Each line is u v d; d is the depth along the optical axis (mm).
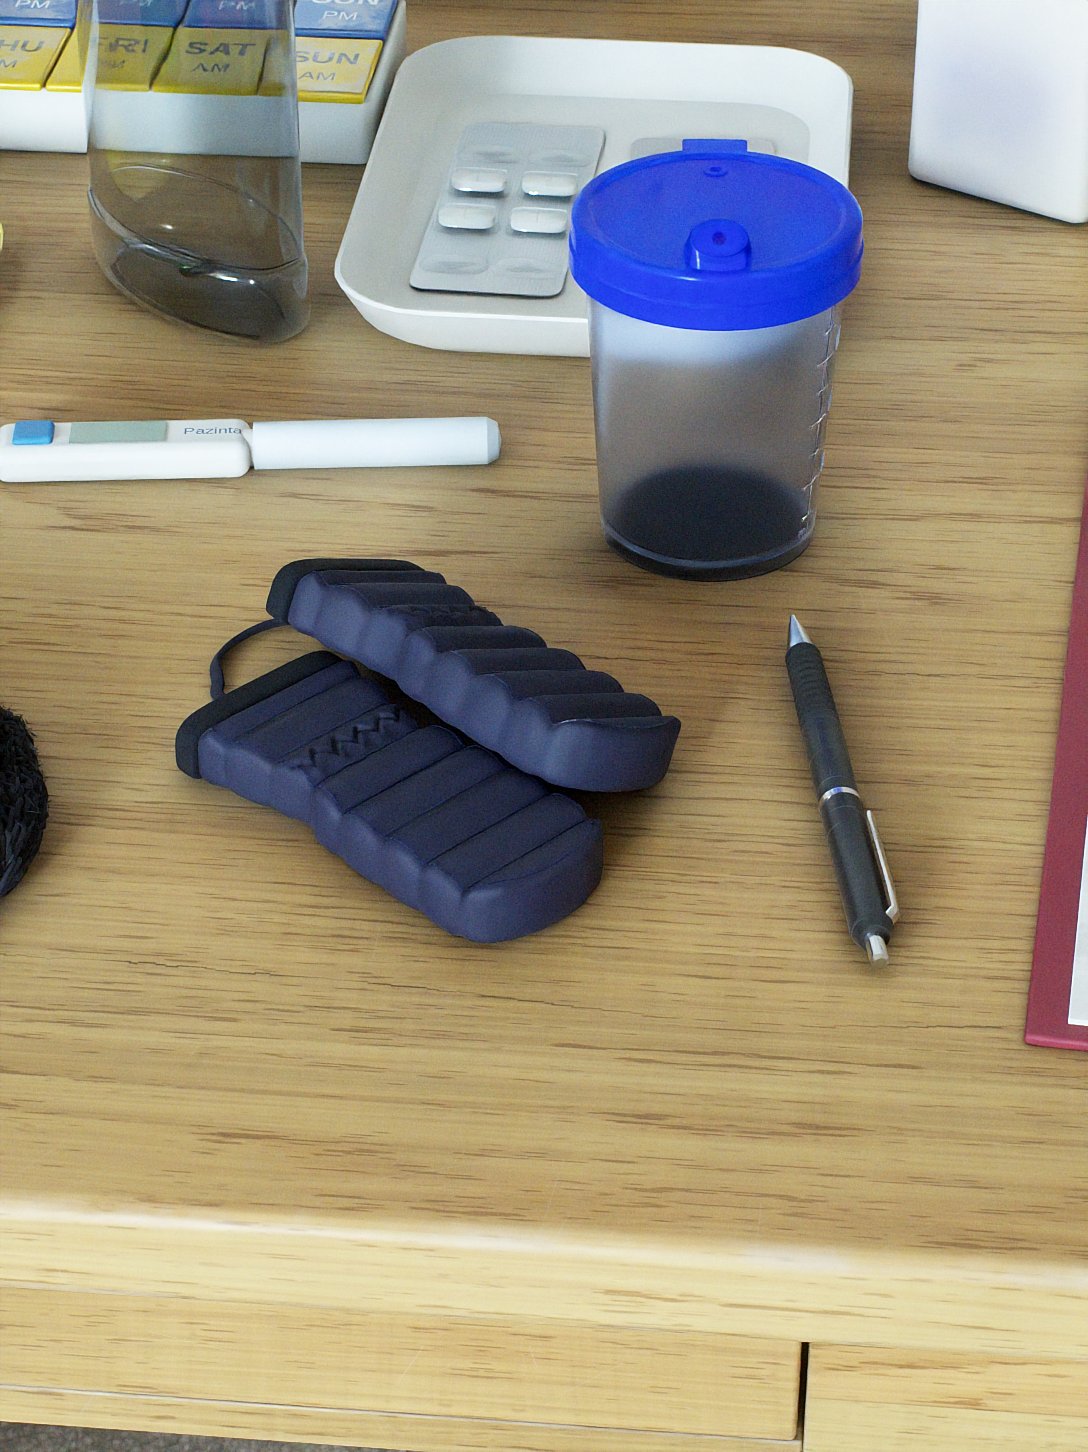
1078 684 850
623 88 1141
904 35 1189
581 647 870
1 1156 711
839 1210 697
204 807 813
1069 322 1014
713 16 1203
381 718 815
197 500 930
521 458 949
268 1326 765
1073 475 941
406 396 978
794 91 1133
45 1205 701
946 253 1052
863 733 838
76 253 1052
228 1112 723
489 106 1134
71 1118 721
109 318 1017
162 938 772
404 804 785
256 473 942
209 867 793
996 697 851
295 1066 735
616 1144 714
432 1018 748
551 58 1143
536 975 760
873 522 920
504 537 914
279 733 808
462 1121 720
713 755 830
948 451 952
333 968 763
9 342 1005
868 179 1095
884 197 1084
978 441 956
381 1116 721
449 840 776
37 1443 1645
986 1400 759
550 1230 693
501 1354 762
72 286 1034
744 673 860
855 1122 720
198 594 891
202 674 860
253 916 778
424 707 848
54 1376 780
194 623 879
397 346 1002
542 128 1116
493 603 887
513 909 762
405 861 771
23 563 903
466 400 976
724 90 1138
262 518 922
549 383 984
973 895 784
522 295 1022
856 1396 762
